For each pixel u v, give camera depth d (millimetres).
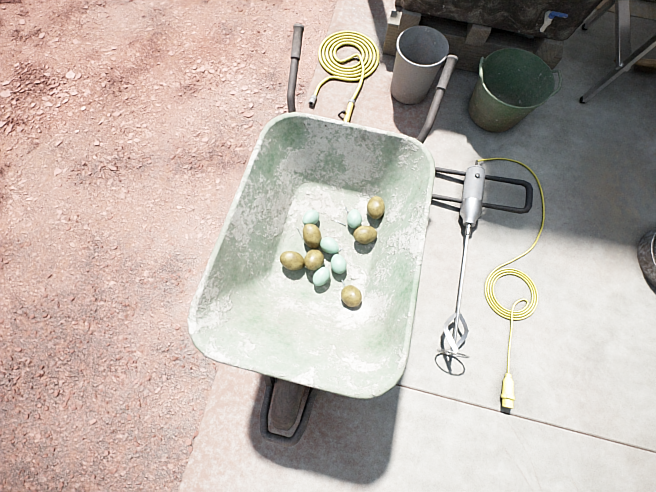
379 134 1218
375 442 1411
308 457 1391
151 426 1417
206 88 1929
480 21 1680
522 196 1757
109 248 1641
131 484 1355
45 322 1536
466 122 1886
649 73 2009
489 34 1714
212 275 1006
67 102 1886
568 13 1543
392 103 1915
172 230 1674
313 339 1038
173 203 1717
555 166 1813
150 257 1631
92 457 1381
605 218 1728
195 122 1861
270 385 1255
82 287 1583
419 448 1407
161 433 1411
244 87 1930
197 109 1887
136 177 1755
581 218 1726
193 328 930
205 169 1778
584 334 1555
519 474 1385
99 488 1350
